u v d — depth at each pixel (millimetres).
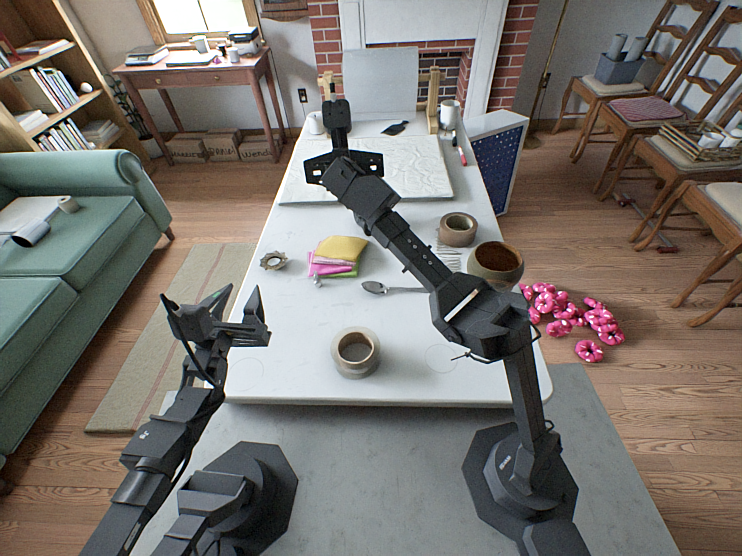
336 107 548
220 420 756
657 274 1828
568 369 796
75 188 1848
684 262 1876
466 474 653
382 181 479
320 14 2190
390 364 733
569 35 2505
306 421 745
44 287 1377
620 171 2097
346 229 1051
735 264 1848
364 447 703
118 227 1714
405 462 680
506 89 2488
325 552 591
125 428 1399
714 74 2010
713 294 1721
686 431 1295
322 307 848
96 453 1347
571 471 655
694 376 1438
